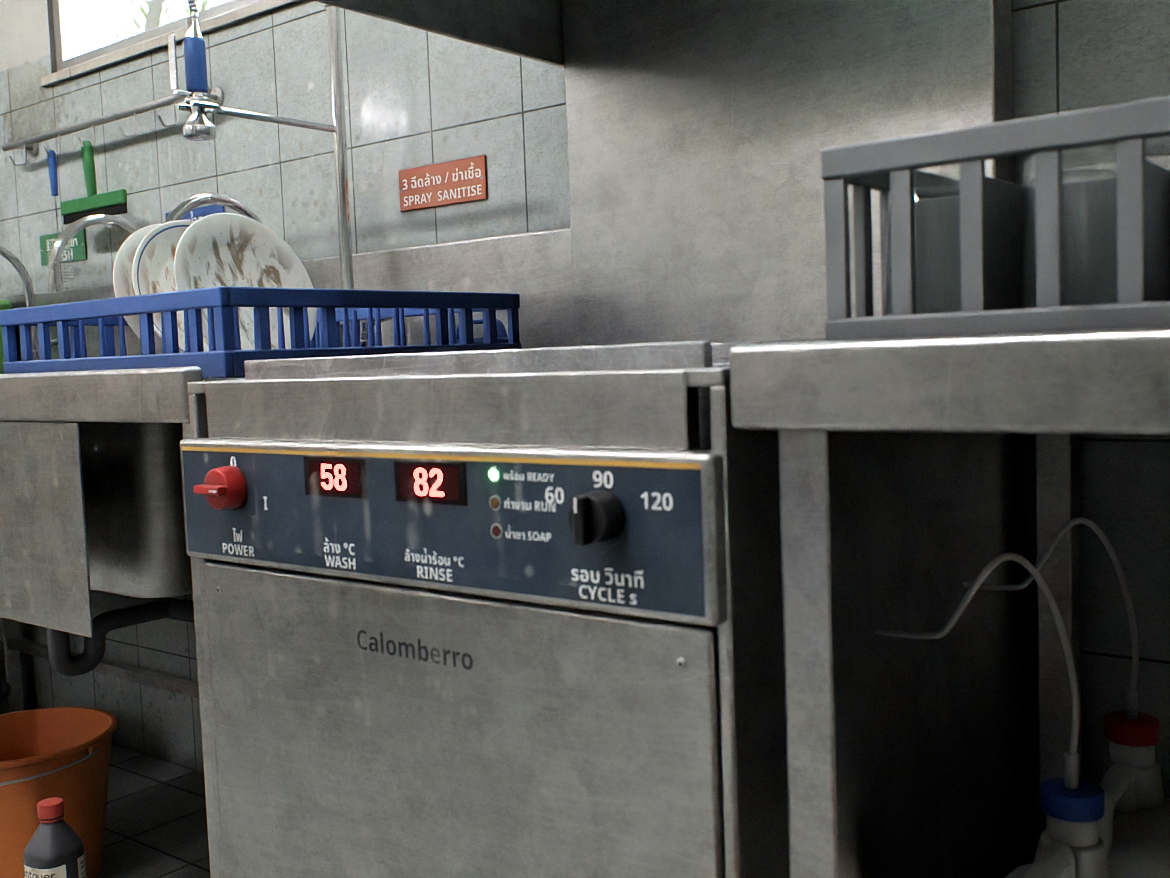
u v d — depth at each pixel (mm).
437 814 1013
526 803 946
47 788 1866
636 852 881
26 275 2598
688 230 1548
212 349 1420
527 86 1800
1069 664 997
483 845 981
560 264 1749
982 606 1234
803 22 1424
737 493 823
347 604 1064
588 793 905
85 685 2772
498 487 920
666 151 1560
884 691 1032
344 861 1096
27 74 2714
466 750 984
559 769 922
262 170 2212
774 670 869
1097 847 989
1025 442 1378
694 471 806
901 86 1355
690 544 812
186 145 2354
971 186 756
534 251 1778
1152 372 637
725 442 809
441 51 1905
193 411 1194
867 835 1007
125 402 1271
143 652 2603
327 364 1123
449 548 958
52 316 1477
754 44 1467
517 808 953
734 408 801
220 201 1985
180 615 2276
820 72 1416
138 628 2608
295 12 2118
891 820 1048
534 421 913
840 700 817
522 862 954
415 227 1973
